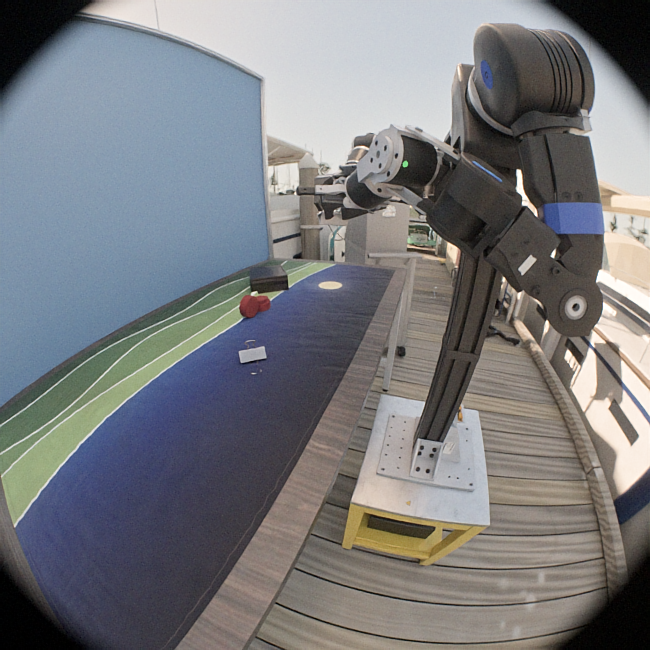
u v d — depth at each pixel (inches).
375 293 31.43
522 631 9.33
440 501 16.85
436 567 22.33
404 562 23.89
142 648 2.44
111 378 16.26
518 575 17.27
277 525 8.25
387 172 8.20
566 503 23.97
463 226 7.84
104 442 10.83
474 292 13.06
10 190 8.90
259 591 5.73
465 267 12.65
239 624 4.46
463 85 7.39
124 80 14.27
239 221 41.53
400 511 16.61
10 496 5.11
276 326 23.76
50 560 3.74
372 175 9.14
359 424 47.79
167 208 27.49
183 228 30.87
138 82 15.97
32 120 7.65
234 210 39.64
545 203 5.54
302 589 21.42
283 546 7.44
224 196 36.58
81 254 18.42
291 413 14.00
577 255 5.35
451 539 17.52
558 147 4.25
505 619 12.16
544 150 4.71
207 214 34.32
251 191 42.43
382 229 52.26
